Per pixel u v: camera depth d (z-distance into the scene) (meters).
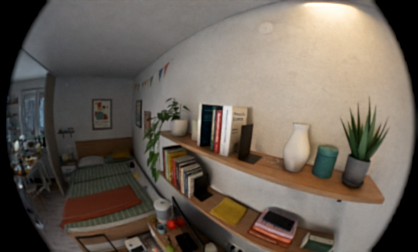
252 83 0.578
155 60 1.471
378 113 0.157
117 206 0.919
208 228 0.866
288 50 0.429
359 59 0.193
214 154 0.516
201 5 0.521
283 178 0.315
